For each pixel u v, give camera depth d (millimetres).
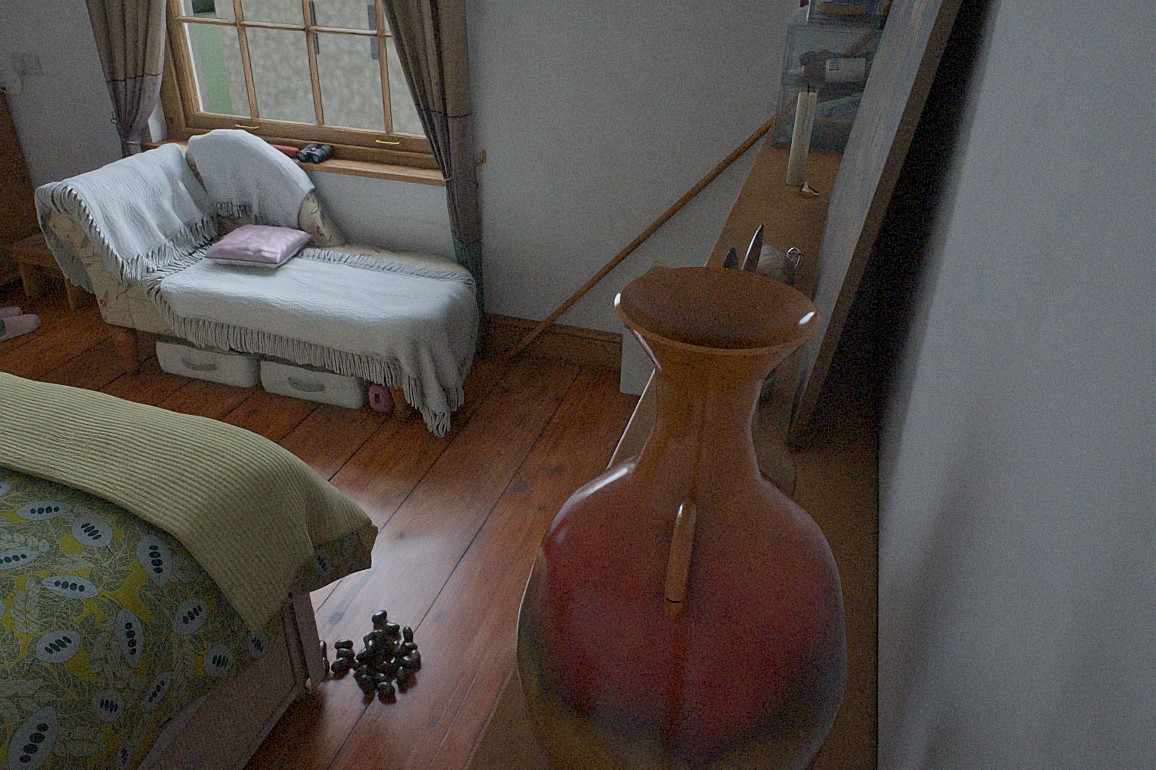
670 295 255
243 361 3278
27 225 3987
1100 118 202
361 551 1973
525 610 283
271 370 3246
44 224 3149
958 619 256
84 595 1370
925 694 283
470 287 3174
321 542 1824
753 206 965
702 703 241
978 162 362
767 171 1089
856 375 631
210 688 1565
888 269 717
